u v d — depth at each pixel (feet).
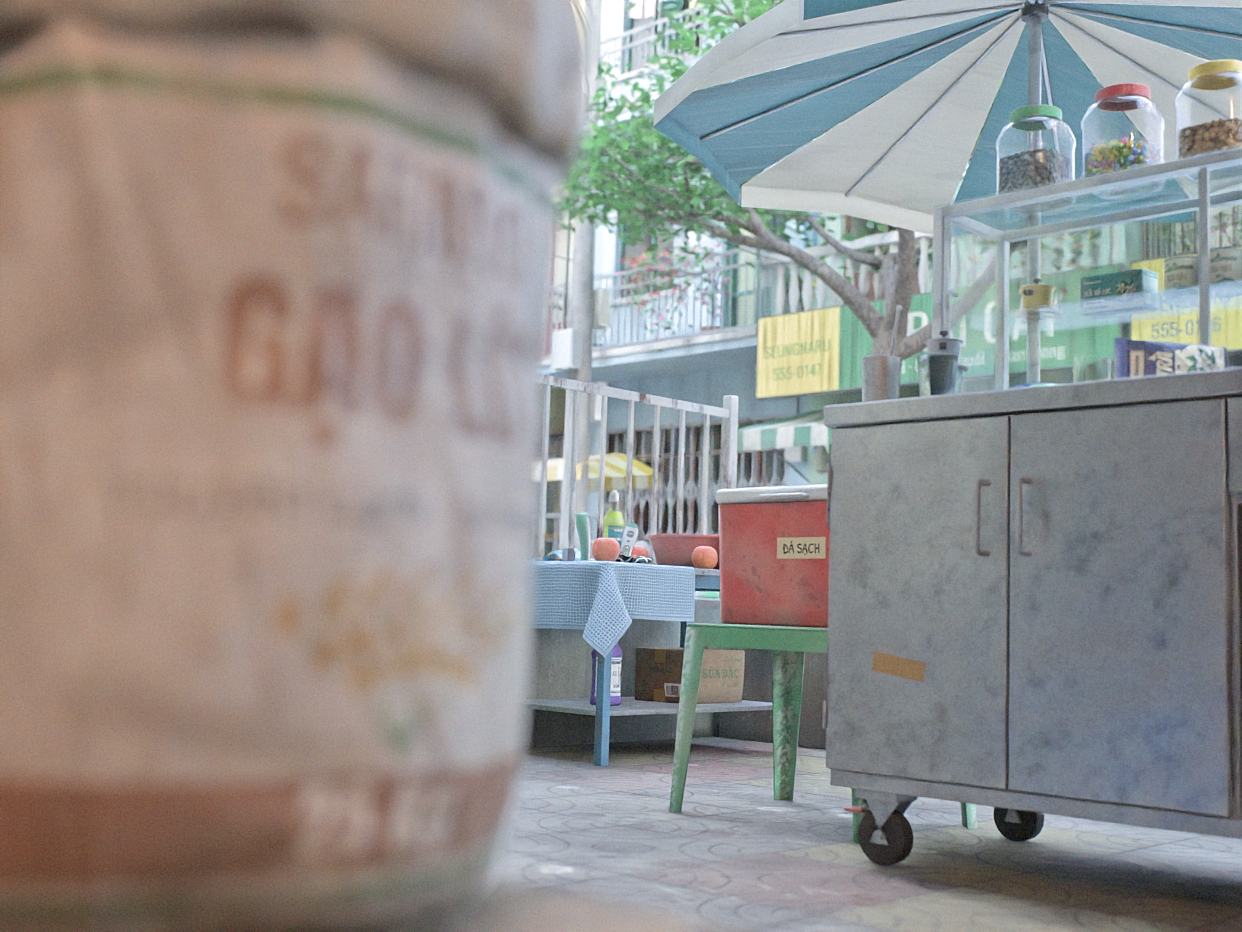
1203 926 7.122
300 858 1.798
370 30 1.818
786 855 8.819
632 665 16.305
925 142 16.339
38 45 1.773
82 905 1.693
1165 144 15.848
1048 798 7.749
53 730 1.680
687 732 10.589
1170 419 7.412
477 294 1.977
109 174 1.732
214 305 1.740
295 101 1.789
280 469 1.736
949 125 16.054
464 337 1.944
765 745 16.267
